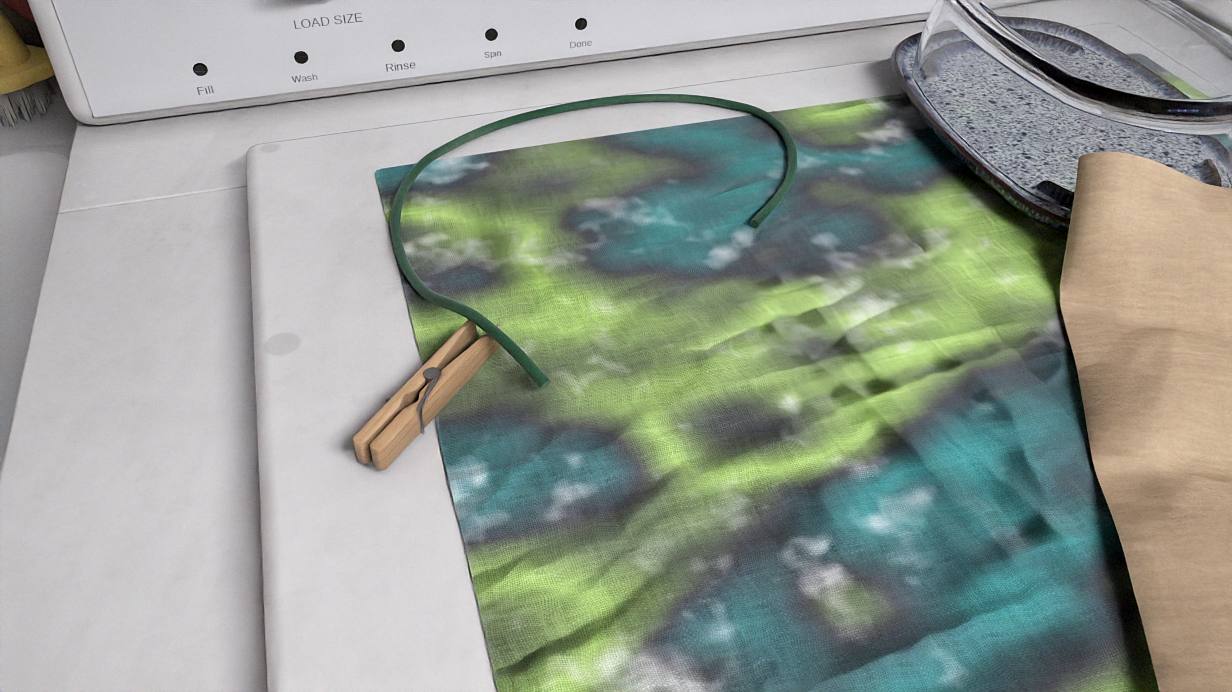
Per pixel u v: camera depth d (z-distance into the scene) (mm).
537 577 305
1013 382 370
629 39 604
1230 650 271
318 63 561
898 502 328
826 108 530
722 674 281
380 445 331
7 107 660
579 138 509
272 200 465
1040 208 431
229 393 397
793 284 415
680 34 611
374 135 511
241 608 322
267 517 326
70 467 368
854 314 401
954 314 400
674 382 371
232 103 564
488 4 567
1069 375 373
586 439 348
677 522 321
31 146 651
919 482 334
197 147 542
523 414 358
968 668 282
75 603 324
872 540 316
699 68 613
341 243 439
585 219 452
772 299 408
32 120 678
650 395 366
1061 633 291
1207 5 685
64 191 509
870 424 354
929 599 299
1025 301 407
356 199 466
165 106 552
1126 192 402
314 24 547
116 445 376
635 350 384
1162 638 279
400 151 499
